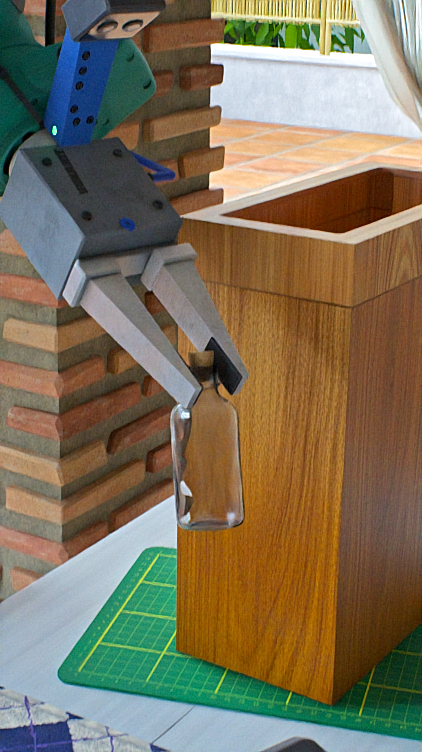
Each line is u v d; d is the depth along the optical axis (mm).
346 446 865
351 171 1053
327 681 921
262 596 933
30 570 2094
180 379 761
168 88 2040
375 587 948
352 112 8213
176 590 1080
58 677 961
